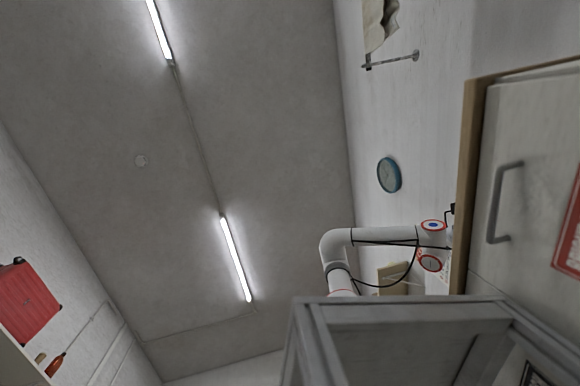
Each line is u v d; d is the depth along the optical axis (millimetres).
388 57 1396
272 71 2038
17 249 1770
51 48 1766
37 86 1831
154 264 2492
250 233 2536
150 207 2281
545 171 335
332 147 2347
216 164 2235
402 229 873
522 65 749
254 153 2253
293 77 2079
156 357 2925
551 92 308
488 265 468
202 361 3062
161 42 1800
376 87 1598
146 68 1896
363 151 2032
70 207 2171
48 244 2015
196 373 3118
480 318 379
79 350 2062
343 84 2108
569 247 329
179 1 1784
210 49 1917
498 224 426
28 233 1875
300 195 2472
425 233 833
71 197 2143
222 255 2577
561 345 342
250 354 3147
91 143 2019
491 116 392
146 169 2157
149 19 1793
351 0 1646
